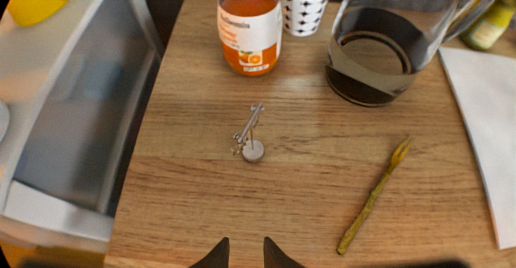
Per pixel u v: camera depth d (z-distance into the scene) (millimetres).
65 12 282
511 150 278
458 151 282
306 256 231
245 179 266
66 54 254
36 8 259
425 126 298
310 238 239
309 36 369
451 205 252
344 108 309
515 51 373
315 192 260
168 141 286
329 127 297
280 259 95
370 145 286
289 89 323
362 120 301
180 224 244
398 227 243
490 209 248
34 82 228
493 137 287
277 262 92
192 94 318
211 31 373
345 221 246
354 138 290
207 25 380
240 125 297
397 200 256
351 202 255
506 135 288
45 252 918
